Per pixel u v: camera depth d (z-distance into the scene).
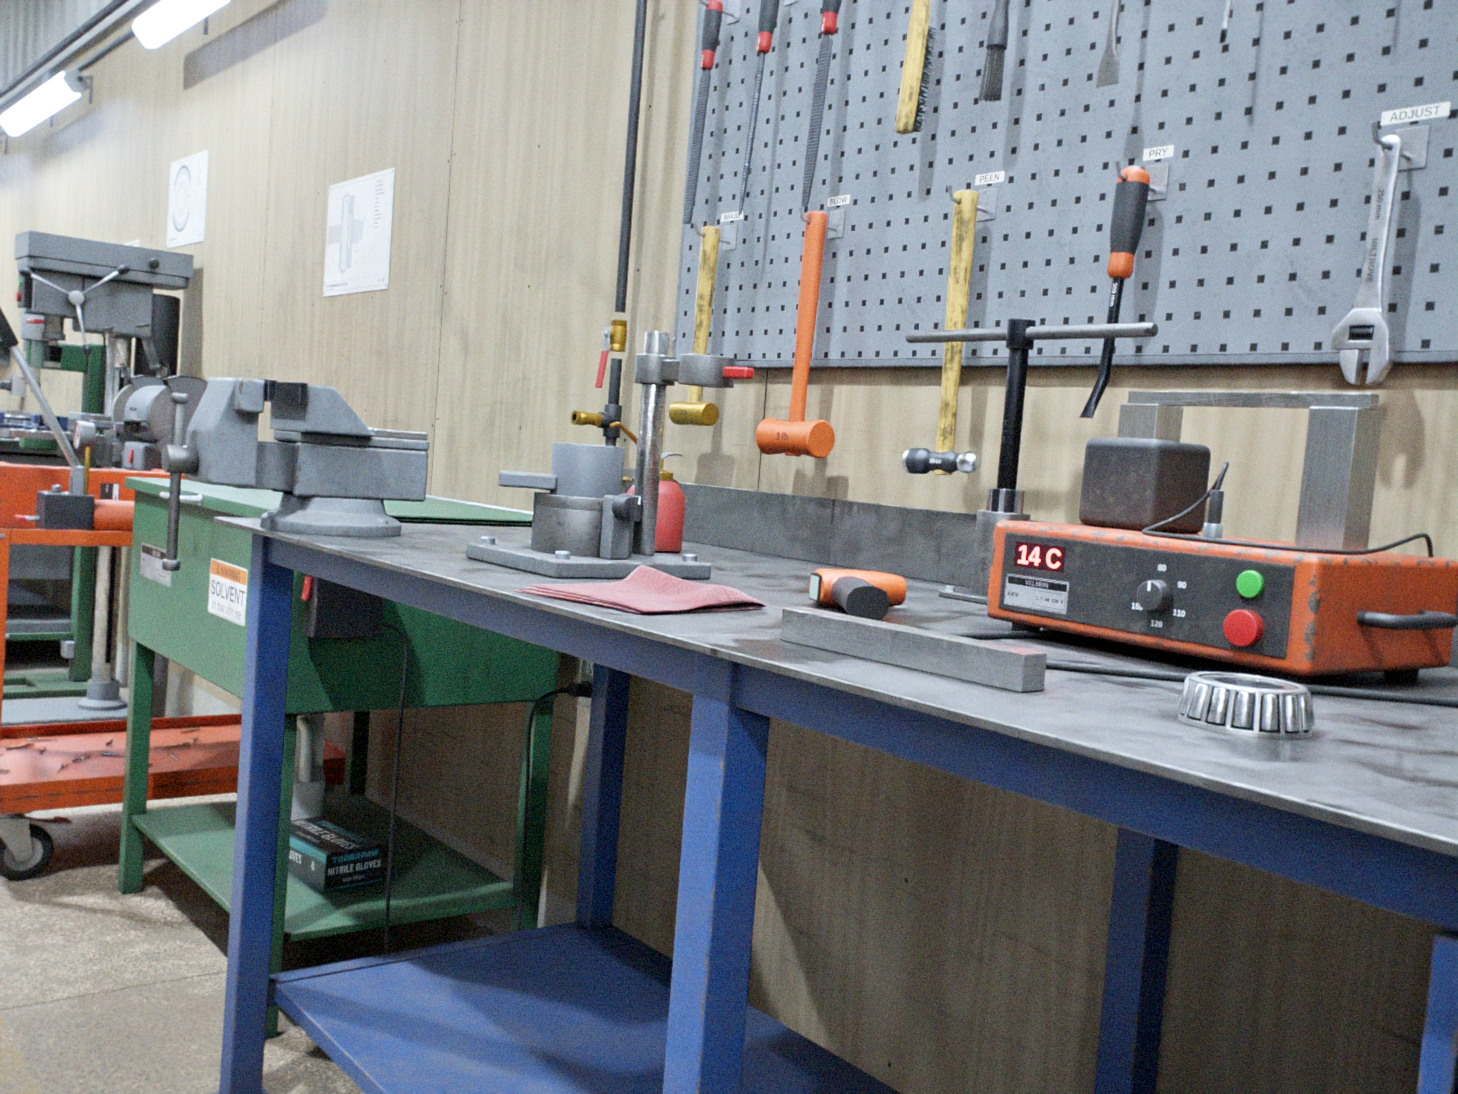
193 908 2.971
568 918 2.728
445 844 2.970
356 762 3.318
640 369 1.719
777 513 2.194
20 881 3.063
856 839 2.082
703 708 1.187
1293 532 1.539
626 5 2.629
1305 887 1.520
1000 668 1.002
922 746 0.993
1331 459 1.213
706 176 2.383
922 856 1.974
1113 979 1.595
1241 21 1.582
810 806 2.166
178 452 1.847
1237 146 1.582
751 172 2.285
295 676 2.327
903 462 1.896
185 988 2.557
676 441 2.472
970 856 1.902
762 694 1.137
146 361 4.617
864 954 2.063
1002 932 1.855
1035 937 1.811
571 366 2.762
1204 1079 1.613
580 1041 2.011
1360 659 1.146
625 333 2.539
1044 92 1.804
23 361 3.004
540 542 1.656
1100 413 1.746
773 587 1.651
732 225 2.319
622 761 2.489
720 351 2.341
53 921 2.841
